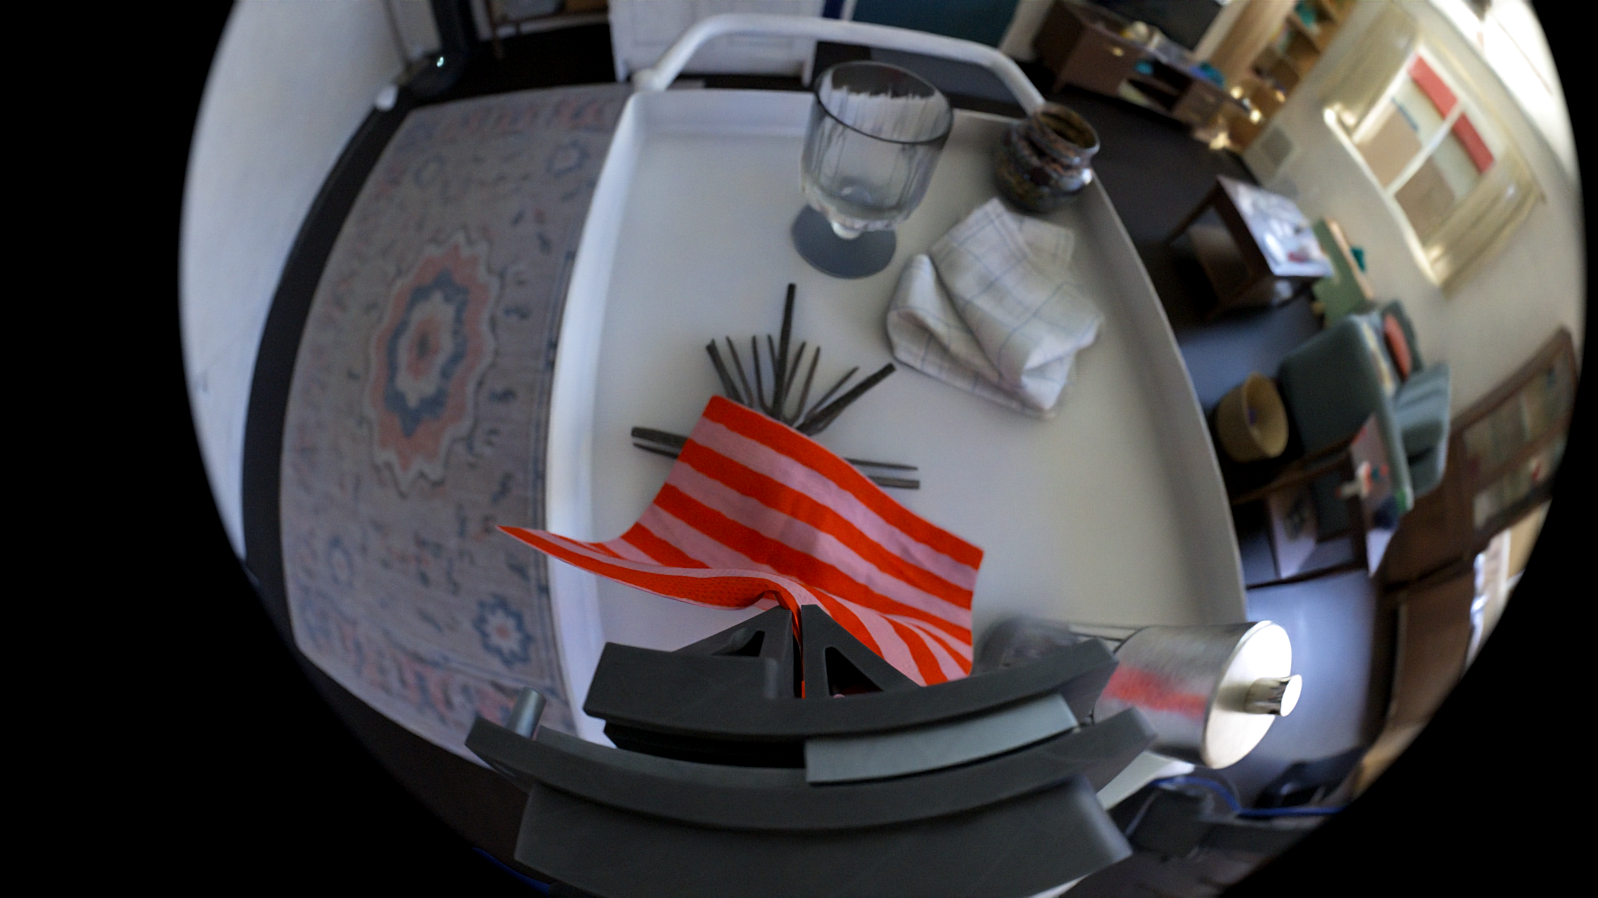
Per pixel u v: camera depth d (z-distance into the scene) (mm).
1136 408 303
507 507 676
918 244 337
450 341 815
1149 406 307
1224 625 85
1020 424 275
